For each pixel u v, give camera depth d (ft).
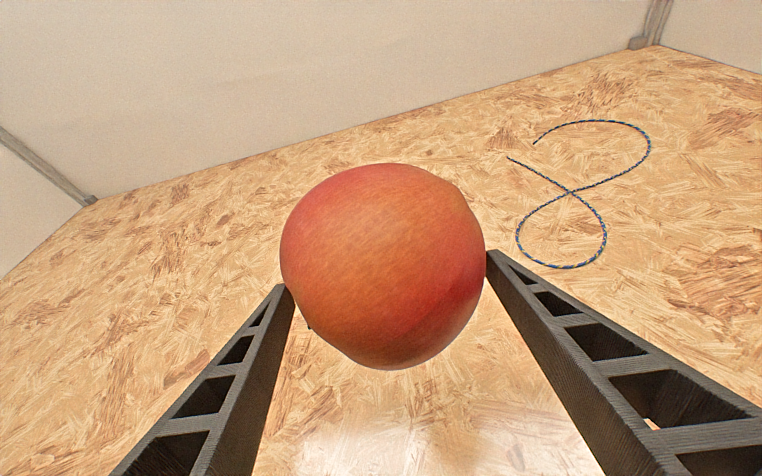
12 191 2.091
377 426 0.727
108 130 2.094
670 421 0.175
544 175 1.181
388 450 0.686
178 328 1.161
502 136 1.483
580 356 0.181
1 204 2.021
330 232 0.232
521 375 0.718
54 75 1.834
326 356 0.898
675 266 0.799
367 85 1.904
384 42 1.735
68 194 2.412
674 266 0.800
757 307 0.682
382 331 0.223
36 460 0.923
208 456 0.165
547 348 0.211
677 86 1.371
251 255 1.365
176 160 2.275
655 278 0.791
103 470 0.841
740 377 0.606
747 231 0.811
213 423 0.183
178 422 0.188
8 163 2.101
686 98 1.290
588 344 0.213
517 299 0.249
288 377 0.884
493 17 1.656
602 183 1.080
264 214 1.592
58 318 1.440
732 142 1.046
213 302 1.211
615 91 1.486
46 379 1.165
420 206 0.242
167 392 0.966
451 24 1.677
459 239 0.247
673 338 0.685
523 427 0.647
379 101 1.978
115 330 1.258
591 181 1.102
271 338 0.262
